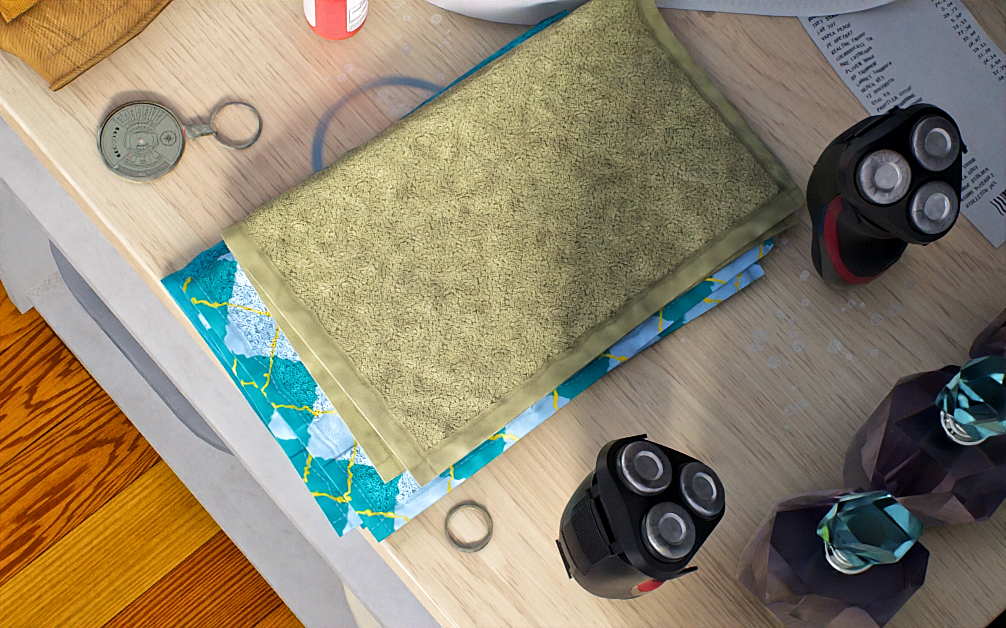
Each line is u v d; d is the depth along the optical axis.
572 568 0.938
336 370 1.031
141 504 1.942
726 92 1.112
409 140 1.054
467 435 1.026
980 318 1.084
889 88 1.118
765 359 1.071
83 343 1.942
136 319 1.520
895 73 1.121
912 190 0.948
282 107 1.095
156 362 1.525
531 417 1.039
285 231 1.044
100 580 1.920
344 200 1.048
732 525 1.045
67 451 1.952
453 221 1.056
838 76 1.119
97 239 1.535
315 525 1.485
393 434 1.023
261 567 1.892
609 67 1.085
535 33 1.096
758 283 1.083
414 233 1.052
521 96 1.072
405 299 1.043
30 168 1.548
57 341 1.982
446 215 1.056
